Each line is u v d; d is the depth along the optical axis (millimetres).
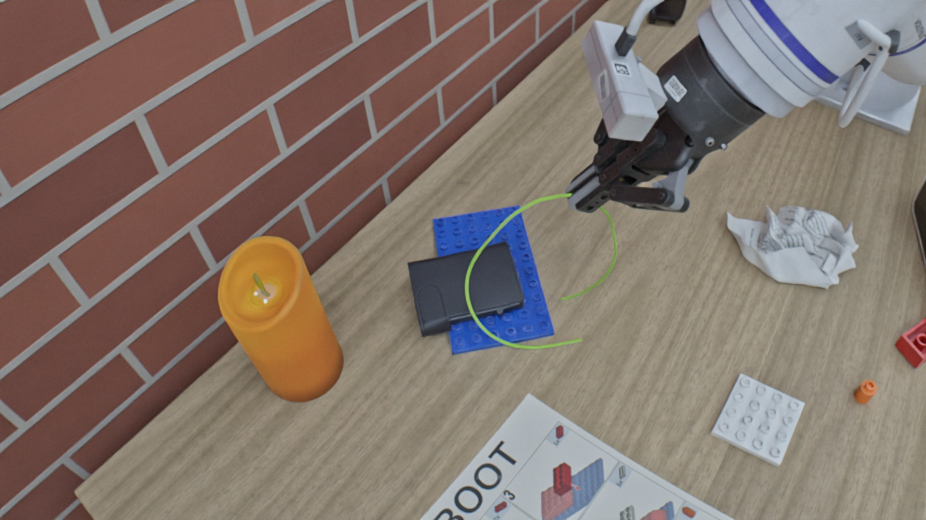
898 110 827
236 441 436
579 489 433
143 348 457
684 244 651
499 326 554
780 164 755
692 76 427
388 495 418
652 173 462
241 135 512
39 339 364
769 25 389
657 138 449
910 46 420
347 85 619
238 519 381
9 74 322
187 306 496
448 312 540
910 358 519
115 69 392
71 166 374
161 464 405
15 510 342
